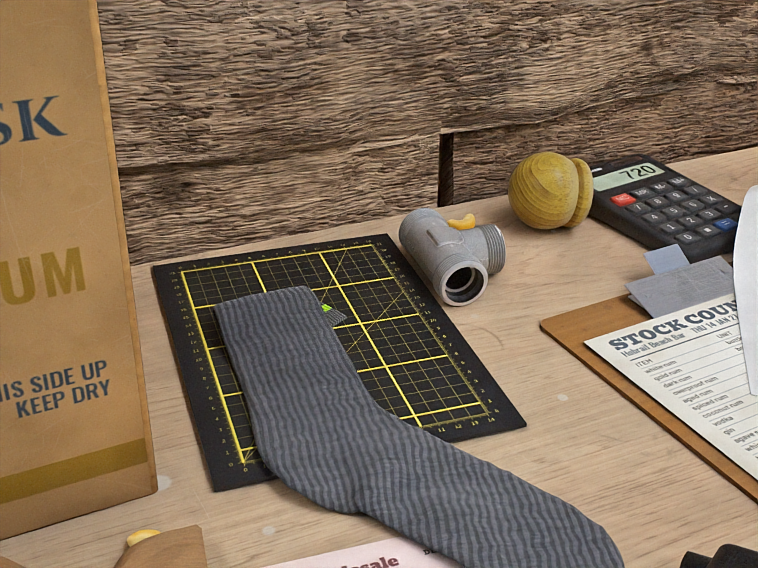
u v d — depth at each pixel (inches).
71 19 14.54
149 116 26.64
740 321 25.18
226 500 19.46
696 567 17.43
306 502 19.46
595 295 26.64
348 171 30.30
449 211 30.93
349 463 19.95
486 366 23.64
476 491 19.46
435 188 32.02
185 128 27.35
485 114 31.38
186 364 23.16
